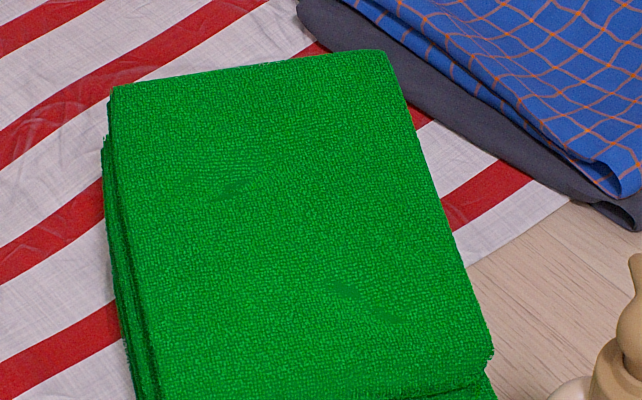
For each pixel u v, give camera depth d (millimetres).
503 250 835
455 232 840
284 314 691
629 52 887
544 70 887
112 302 813
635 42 889
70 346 796
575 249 835
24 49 927
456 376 684
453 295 702
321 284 704
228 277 699
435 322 695
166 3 951
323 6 920
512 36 907
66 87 908
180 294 692
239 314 688
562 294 817
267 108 757
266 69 774
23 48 927
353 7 926
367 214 725
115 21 941
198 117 753
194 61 920
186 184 732
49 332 801
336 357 678
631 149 823
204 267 701
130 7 949
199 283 697
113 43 930
